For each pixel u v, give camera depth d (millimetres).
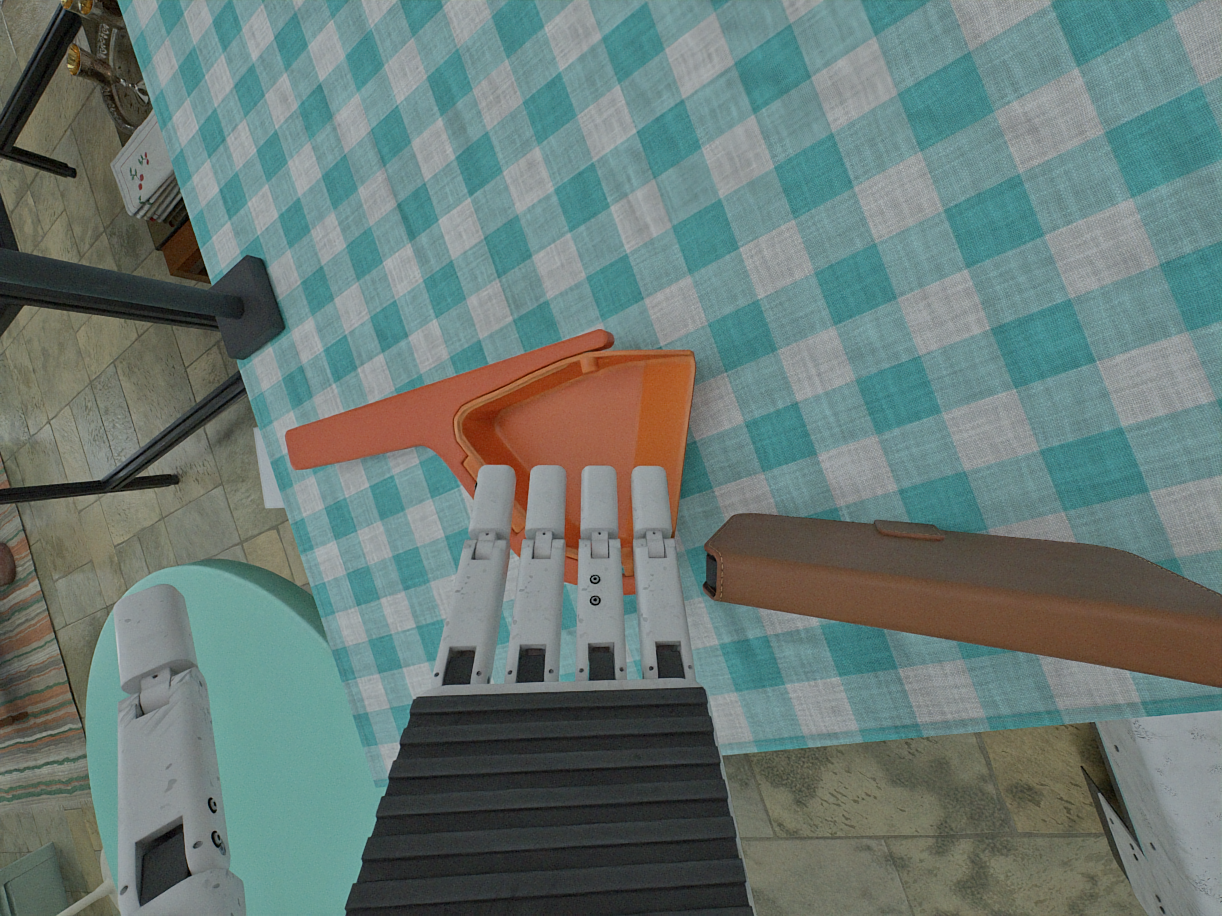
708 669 264
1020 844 923
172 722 117
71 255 2082
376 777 382
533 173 276
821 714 243
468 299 302
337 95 328
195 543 1930
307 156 344
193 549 1940
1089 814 877
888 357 216
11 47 2102
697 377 251
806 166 222
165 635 133
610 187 259
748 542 186
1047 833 906
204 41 375
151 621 135
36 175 2133
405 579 348
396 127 311
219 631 643
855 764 1026
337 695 561
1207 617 124
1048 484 199
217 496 1840
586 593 154
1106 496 192
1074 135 185
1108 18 178
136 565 2129
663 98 244
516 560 308
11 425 2481
